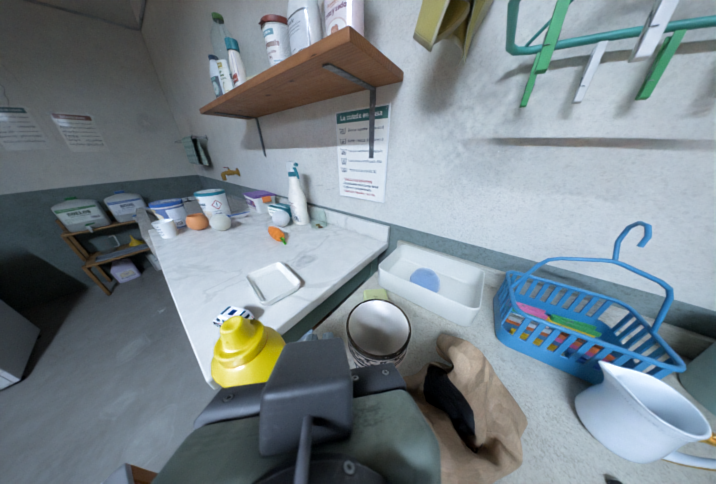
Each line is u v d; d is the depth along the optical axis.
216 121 1.119
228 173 1.157
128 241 1.690
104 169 1.454
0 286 1.195
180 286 0.399
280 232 0.596
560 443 0.198
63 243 1.384
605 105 0.252
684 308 0.274
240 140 1.015
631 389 0.196
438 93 0.375
